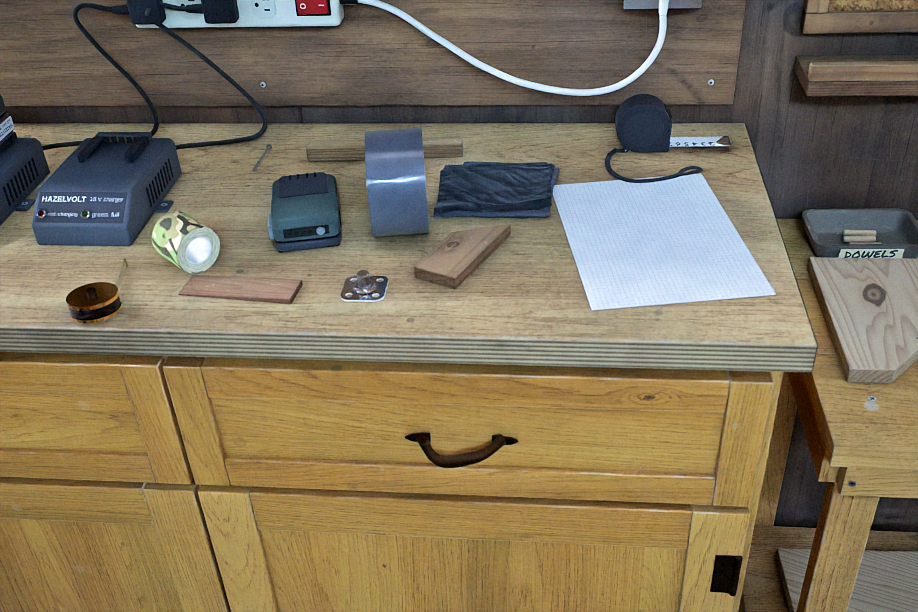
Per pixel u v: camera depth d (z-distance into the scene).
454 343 0.908
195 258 1.016
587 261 0.997
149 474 1.052
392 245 1.042
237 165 1.214
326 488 1.037
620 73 1.213
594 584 1.094
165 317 0.951
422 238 1.051
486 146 1.226
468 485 1.013
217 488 1.062
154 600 1.191
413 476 1.014
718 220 1.051
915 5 1.135
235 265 1.023
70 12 1.238
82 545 1.143
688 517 1.009
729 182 1.121
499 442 0.960
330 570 1.125
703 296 0.937
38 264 1.043
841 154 1.263
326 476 1.027
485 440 0.983
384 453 1.008
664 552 1.052
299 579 1.140
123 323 0.946
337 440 1.004
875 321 1.093
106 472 1.056
